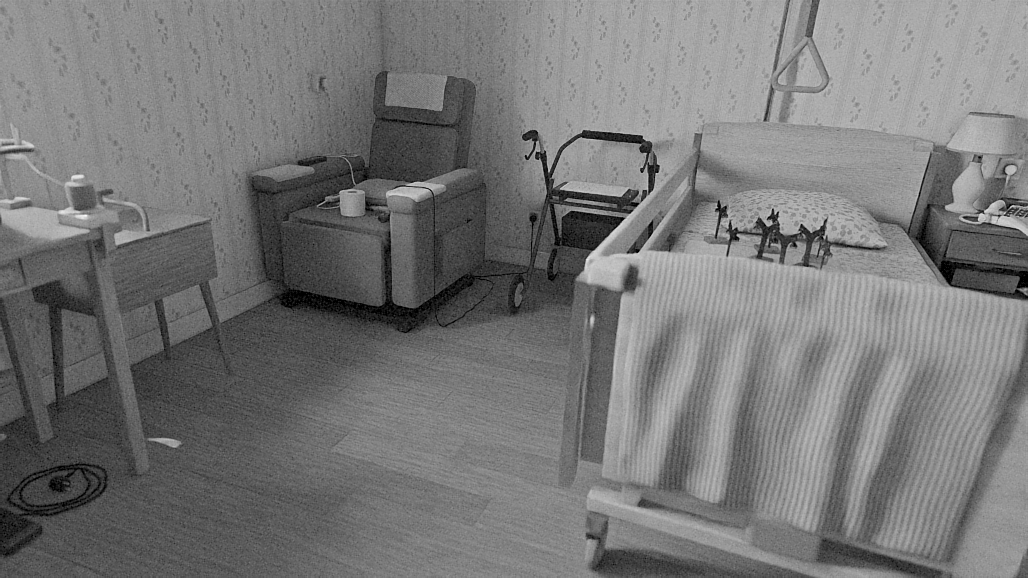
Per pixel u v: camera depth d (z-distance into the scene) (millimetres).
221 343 2336
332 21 3206
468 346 2744
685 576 1608
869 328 1189
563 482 1572
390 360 2594
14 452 1947
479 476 1933
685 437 1382
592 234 3225
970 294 1160
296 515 1744
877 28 2785
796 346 1235
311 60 3111
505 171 3618
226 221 2786
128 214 2174
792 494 1333
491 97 3506
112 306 1692
